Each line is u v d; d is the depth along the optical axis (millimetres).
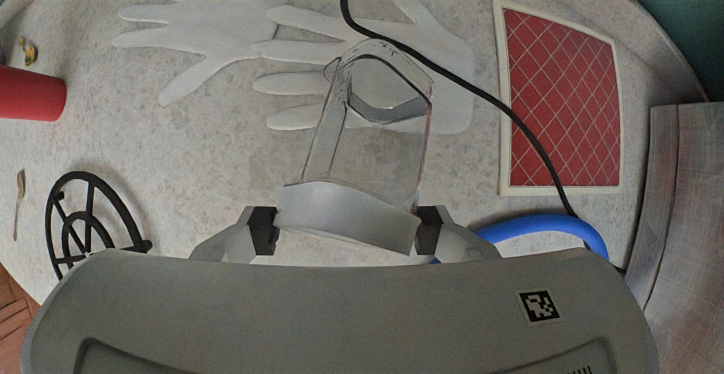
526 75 204
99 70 204
